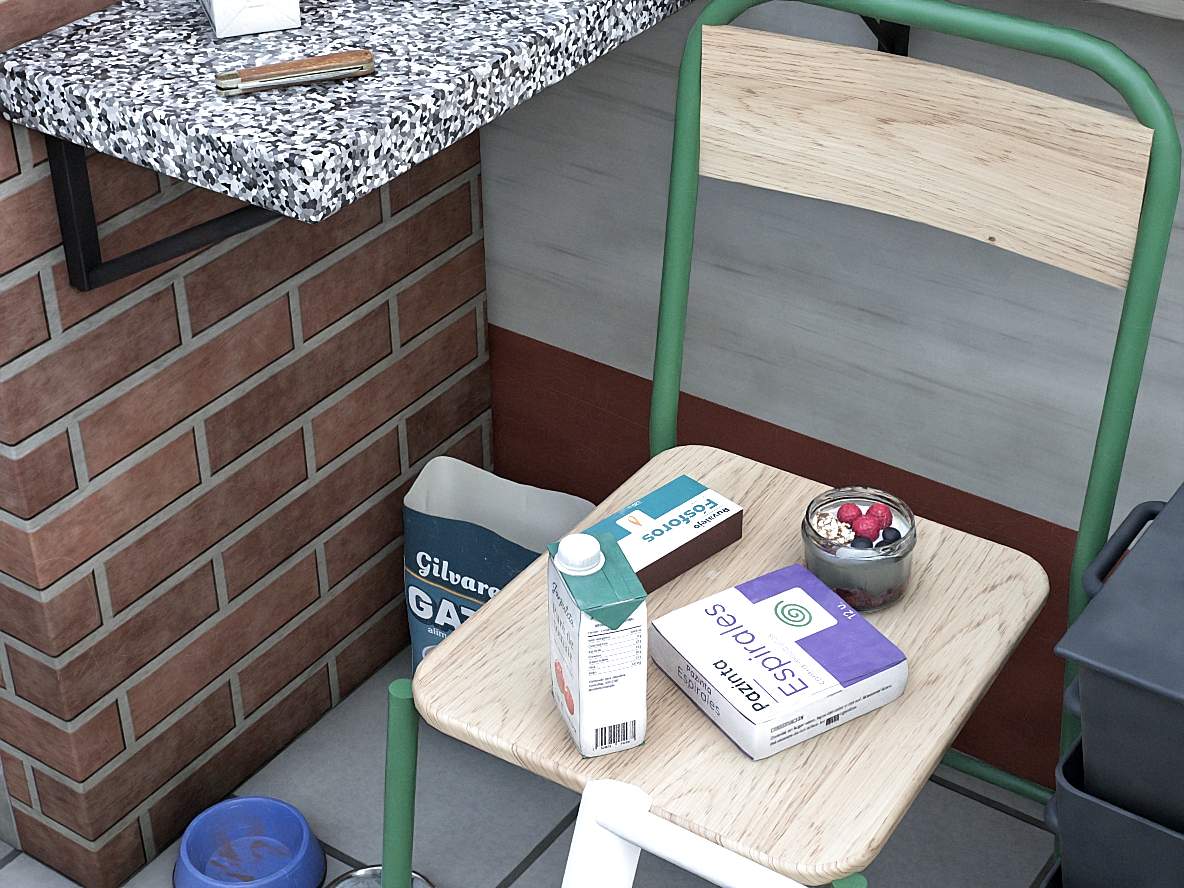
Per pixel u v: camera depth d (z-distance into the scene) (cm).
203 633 182.9
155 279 163.1
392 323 192.1
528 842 189.1
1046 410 174.2
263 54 141.5
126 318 161.7
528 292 203.7
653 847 37.7
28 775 180.1
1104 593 114.4
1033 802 192.8
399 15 147.2
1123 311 138.6
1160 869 115.1
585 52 149.5
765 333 188.3
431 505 196.0
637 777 130.6
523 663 140.2
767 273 184.9
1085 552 146.5
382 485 199.3
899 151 145.7
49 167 149.8
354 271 184.7
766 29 172.4
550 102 190.3
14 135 146.0
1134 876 116.7
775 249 183.0
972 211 144.6
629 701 130.4
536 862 187.0
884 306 179.0
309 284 179.8
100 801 178.1
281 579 190.2
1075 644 110.7
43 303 153.6
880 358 181.9
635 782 130.3
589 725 130.5
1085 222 138.8
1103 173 136.2
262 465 182.3
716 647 136.2
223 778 192.5
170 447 171.1
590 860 38.6
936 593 146.2
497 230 202.2
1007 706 192.5
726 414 195.8
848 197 149.7
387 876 147.6
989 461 180.3
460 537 186.4
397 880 147.6
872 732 134.0
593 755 132.1
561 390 207.4
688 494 151.8
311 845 183.7
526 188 197.2
